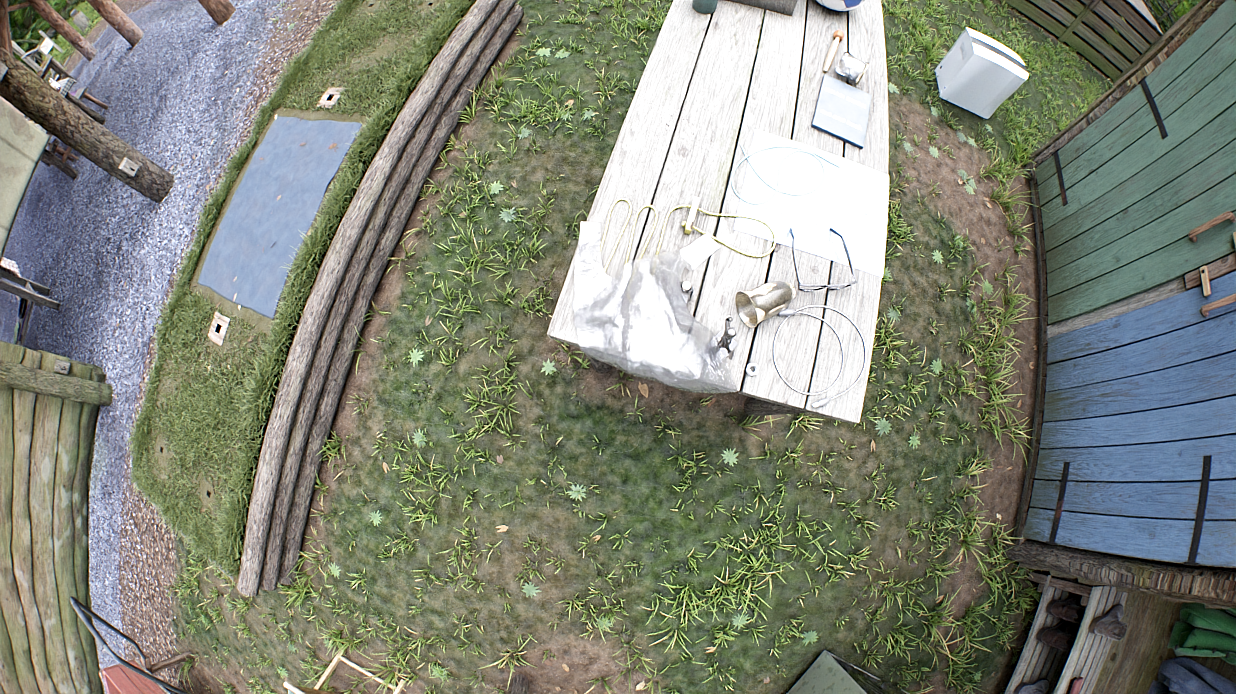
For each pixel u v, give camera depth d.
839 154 1.017
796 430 1.559
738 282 0.935
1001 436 1.514
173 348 1.289
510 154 1.870
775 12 1.156
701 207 0.980
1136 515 0.743
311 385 1.408
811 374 0.894
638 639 1.371
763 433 1.560
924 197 1.803
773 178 0.997
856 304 0.919
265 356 1.263
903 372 1.603
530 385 1.617
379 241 1.649
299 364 1.322
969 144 1.893
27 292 1.393
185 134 2.065
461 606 1.402
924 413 1.557
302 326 1.339
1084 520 0.981
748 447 1.549
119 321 1.717
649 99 1.060
